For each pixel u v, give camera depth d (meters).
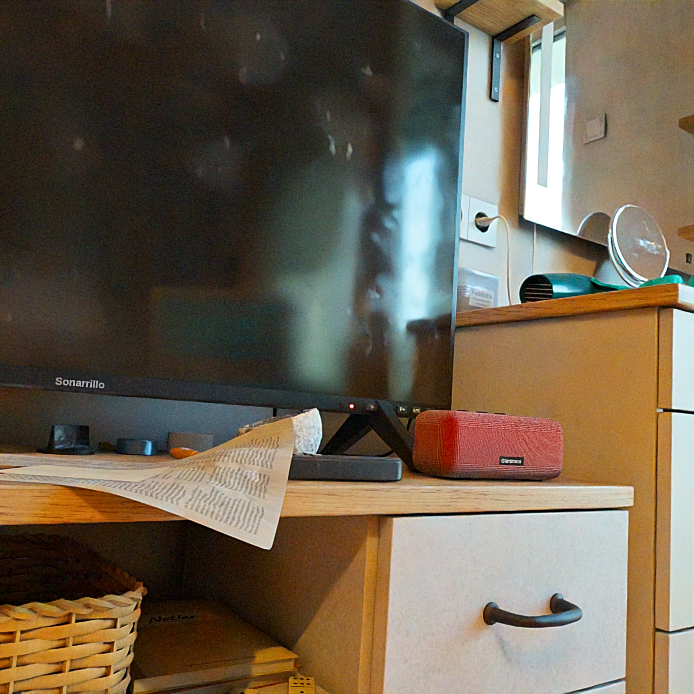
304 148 0.798
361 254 0.838
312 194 0.801
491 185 1.301
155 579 0.887
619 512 0.758
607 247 1.377
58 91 0.641
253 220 0.754
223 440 0.953
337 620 0.601
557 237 1.408
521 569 0.661
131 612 0.518
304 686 0.587
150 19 0.698
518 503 0.662
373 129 0.860
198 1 0.730
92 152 0.657
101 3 0.669
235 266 0.738
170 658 0.590
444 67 0.939
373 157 0.858
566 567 0.700
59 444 0.680
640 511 0.808
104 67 0.668
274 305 0.763
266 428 0.625
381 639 0.566
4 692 0.460
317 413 0.667
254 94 0.763
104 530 0.853
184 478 0.486
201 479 0.489
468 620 0.616
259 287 0.754
